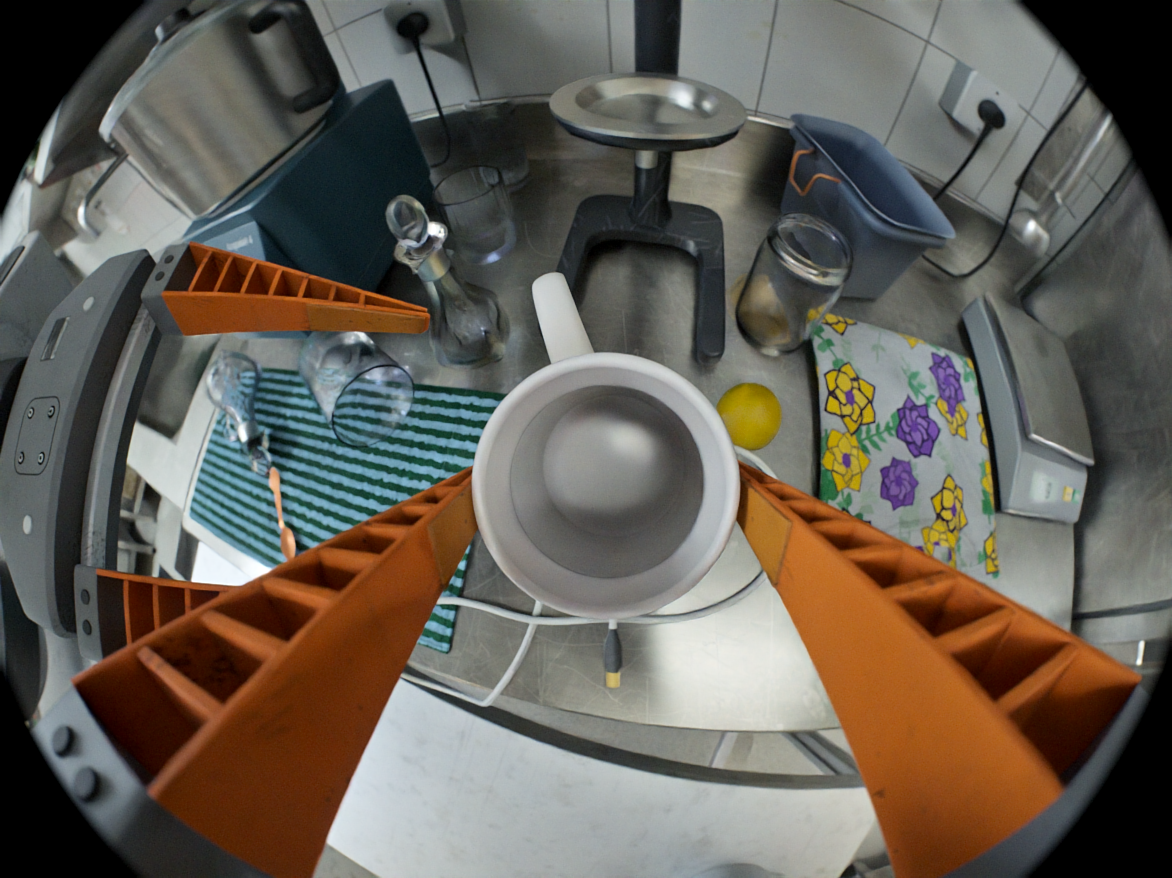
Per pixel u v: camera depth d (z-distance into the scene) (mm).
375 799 316
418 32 240
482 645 270
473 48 311
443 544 72
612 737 951
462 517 84
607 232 367
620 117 173
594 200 383
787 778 324
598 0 237
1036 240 213
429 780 330
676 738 932
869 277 307
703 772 340
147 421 485
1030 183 187
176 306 77
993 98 117
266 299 94
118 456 65
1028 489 222
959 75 134
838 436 282
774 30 222
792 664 243
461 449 321
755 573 271
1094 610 138
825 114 307
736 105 166
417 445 326
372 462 325
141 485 1208
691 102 190
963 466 264
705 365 328
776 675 242
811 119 278
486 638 272
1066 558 205
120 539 1103
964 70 121
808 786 294
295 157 213
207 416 380
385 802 315
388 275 412
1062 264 222
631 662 258
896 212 273
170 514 1339
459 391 339
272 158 194
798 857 242
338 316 113
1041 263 281
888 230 224
